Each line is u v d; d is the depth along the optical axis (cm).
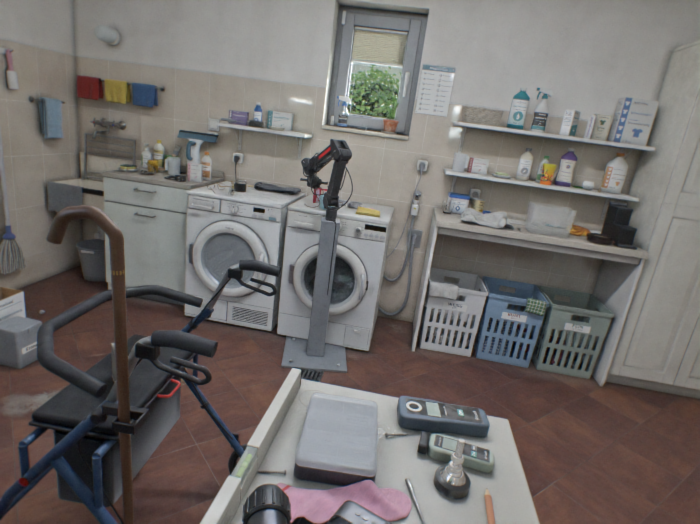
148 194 291.8
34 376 219.4
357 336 283.0
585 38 276.1
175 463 178.2
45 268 330.6
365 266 269.8
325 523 67.1
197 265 283.7
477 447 85.0
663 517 184.3
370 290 273.4
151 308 307.0
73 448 110.6
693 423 256.1
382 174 315.9
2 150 275.4
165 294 144.1
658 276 264.1
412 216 316.1
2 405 197.1
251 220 275.2
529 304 279.9
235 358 259.3
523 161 289.5
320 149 317.6
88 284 331.5
